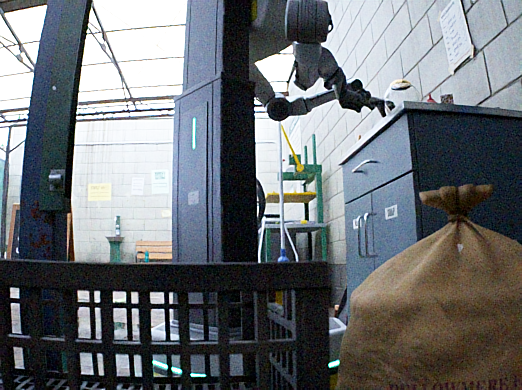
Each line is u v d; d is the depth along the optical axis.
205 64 1.208
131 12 4.964
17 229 3.511
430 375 0.480
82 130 7.740
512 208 1.201
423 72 2.107
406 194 1.228
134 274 0.348
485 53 1.528
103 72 6.019
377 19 2.716
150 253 7.517
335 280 3.925
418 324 0.497
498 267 0.508
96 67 5.900
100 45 5.040
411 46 2.228
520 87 1.325
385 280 0.578
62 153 0.747
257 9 1.254
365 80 3.040
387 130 1.368
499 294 0.481
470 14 1.603
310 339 0.364
